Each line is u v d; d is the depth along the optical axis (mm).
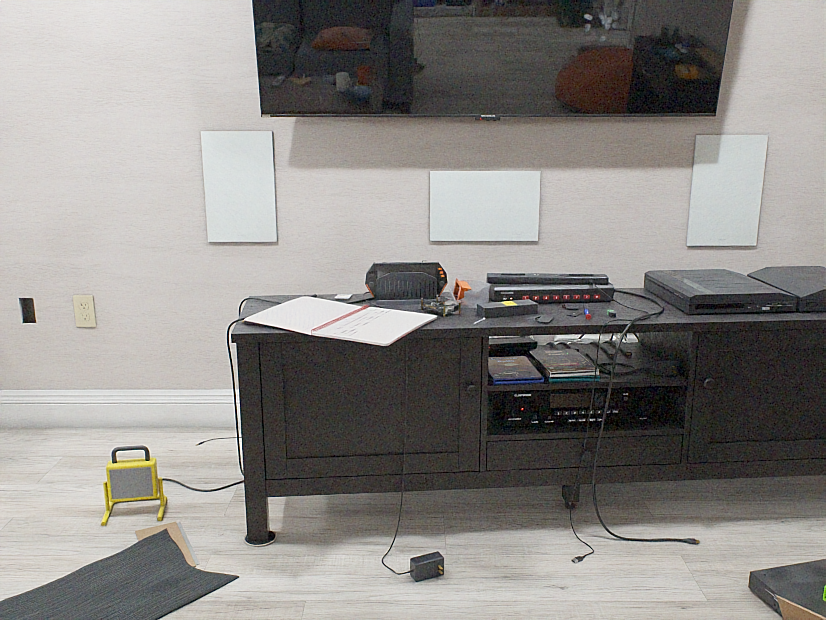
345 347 2044
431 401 2108
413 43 2485
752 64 2623
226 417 2920
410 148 2692
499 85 2536
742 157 2689
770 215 2746
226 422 2925
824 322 2126
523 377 2126
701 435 2193
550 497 2404
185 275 2803
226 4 2581
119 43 2611
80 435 2860
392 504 2362
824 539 2176
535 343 2382
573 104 2560
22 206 2744
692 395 2160
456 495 2416
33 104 2660
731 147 2681
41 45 2614
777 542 2160
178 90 2647
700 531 2214
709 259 2784
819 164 2703
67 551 2120
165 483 2496
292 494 2134
